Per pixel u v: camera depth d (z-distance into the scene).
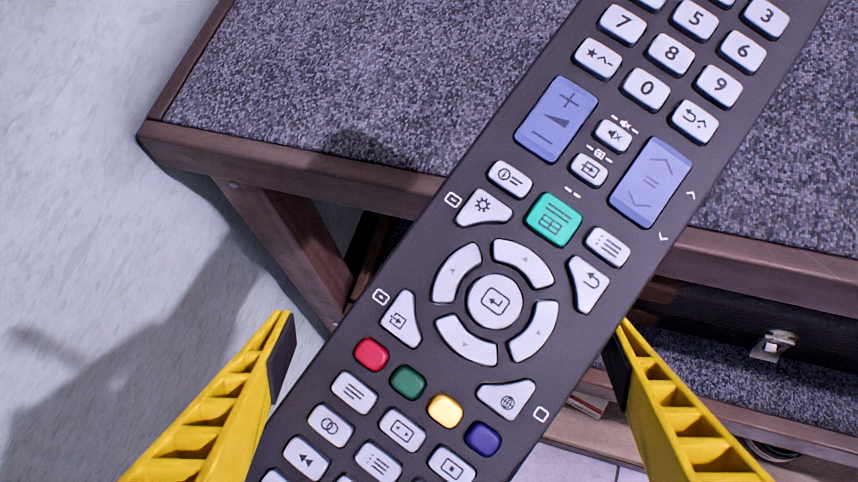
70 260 0.424
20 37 0.353
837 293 0.327
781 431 0.573
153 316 0.522
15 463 0.414
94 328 0.459
